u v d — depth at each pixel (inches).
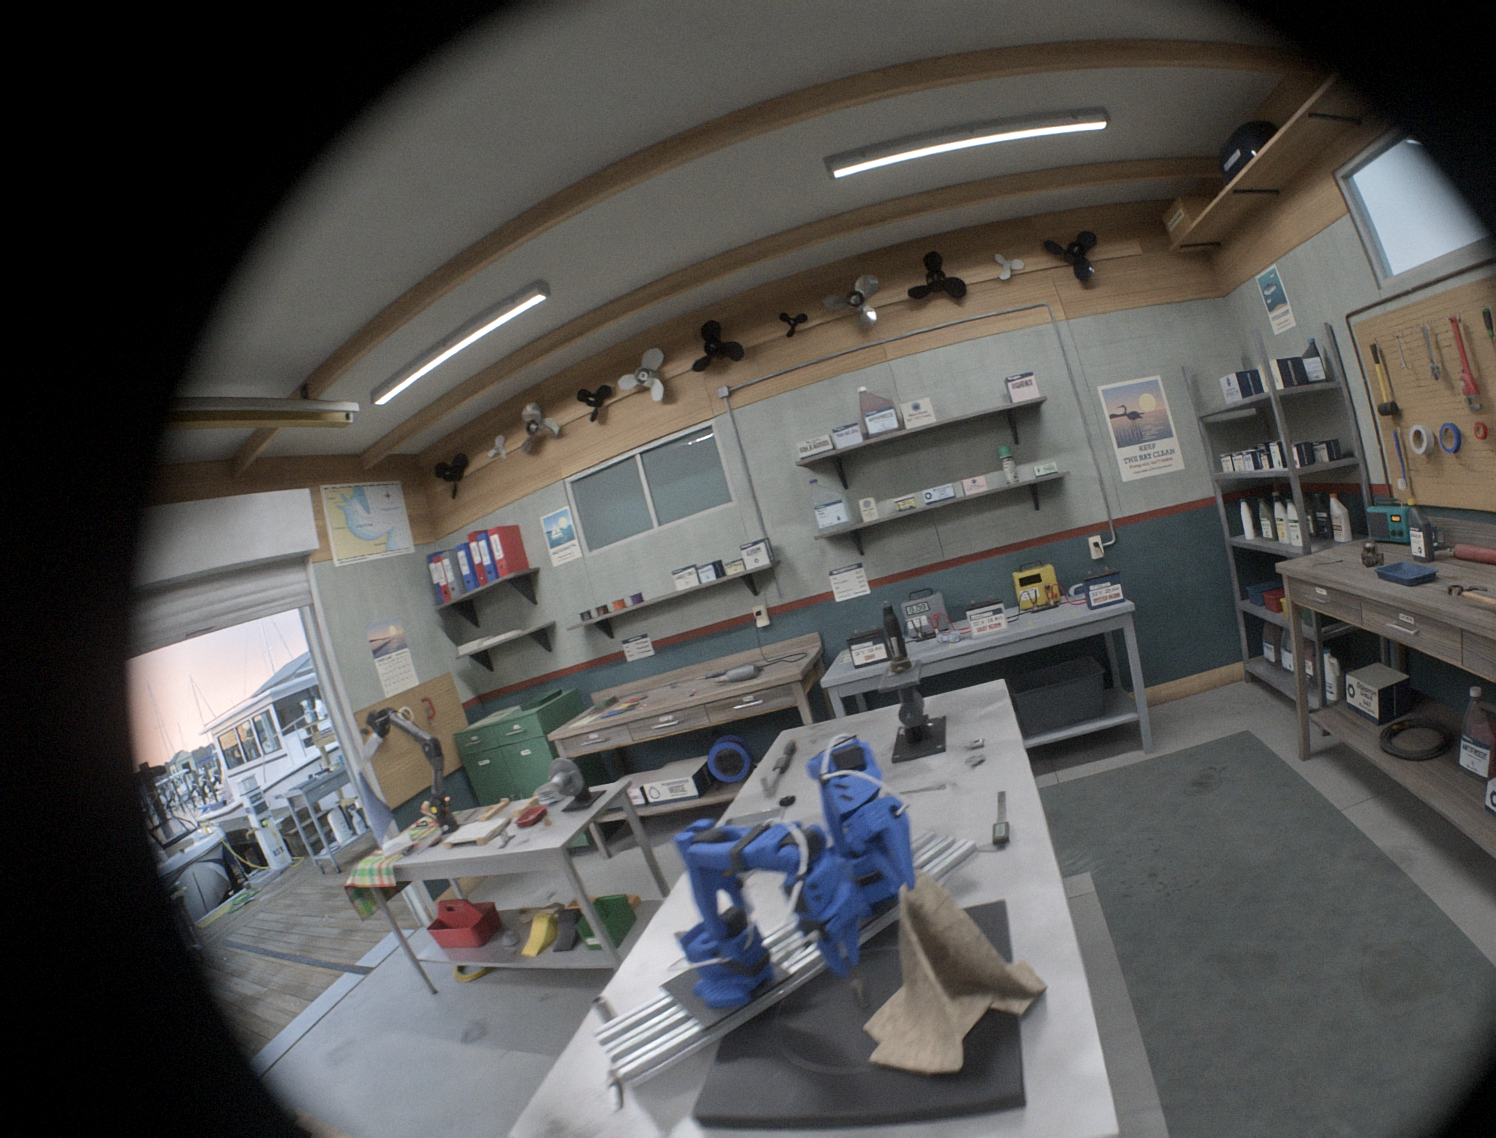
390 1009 88.91
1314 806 85.07
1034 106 76.50
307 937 123.98
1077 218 123.67
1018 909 36.36
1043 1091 22.48
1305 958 57.88
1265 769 101.66
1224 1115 43.36
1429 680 85.75
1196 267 122.68
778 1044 28.21
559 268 93.09
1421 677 88.34
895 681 64.51
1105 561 136.57
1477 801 54.89
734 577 143.31
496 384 123.35
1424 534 66.55
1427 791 62.47
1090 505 139.16
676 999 31.24
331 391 90.54
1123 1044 57.94
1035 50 58.65
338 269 57.87
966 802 52.59
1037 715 131.34
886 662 127.31
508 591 158.84
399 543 143.08
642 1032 29.22
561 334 118.24
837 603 150.20
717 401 142.58
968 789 54.89
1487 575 54.39
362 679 123.25
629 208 82.61
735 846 26.30
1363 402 86.16
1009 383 127.99
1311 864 72.96
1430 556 66.90
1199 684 144.49
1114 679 144.50
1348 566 78.97
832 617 151.04
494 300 93.45
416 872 86.24
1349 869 68.05
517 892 136.47
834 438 141.98
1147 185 111.20
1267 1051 48.31
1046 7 49.67
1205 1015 57.09
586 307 114.17
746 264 111.87
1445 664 80.00
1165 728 133.12
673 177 77.98
